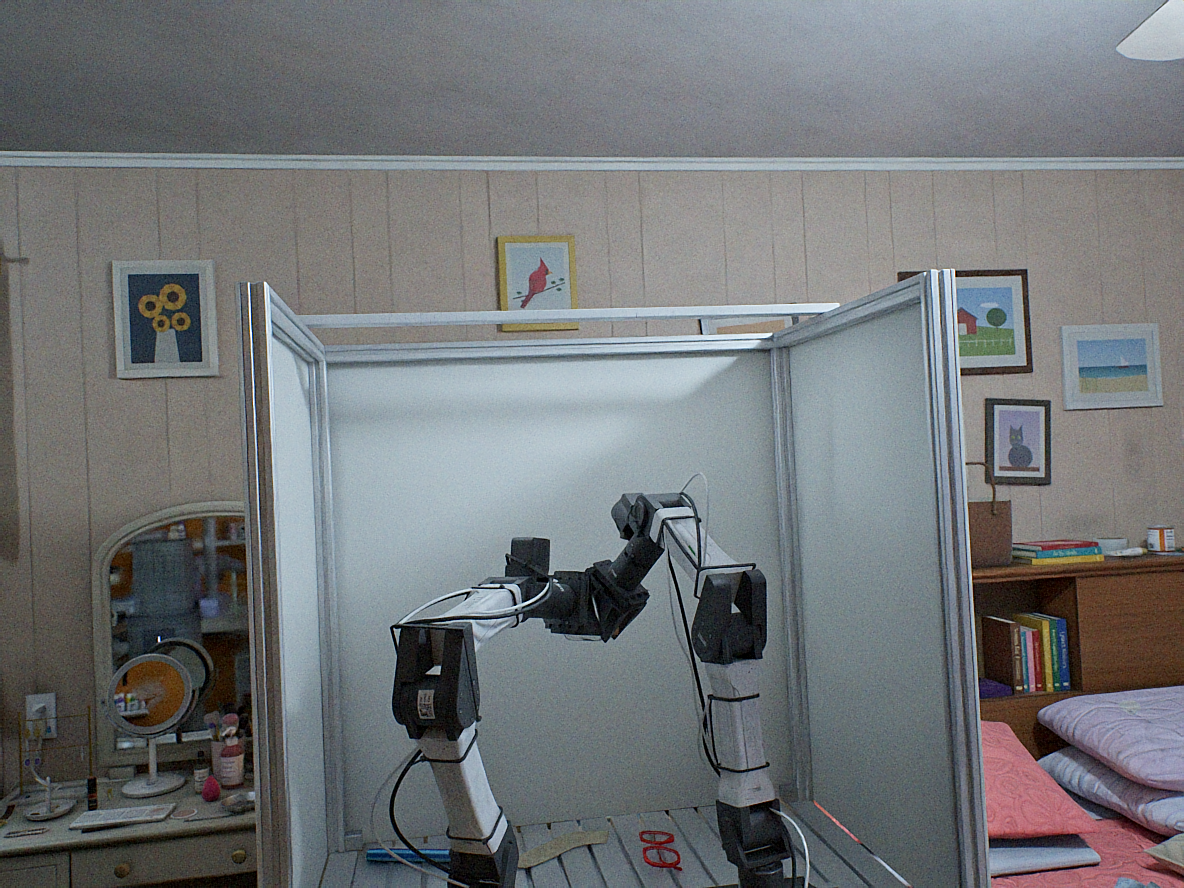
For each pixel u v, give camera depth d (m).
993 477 2.923
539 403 1.845
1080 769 2.462
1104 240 3.031
